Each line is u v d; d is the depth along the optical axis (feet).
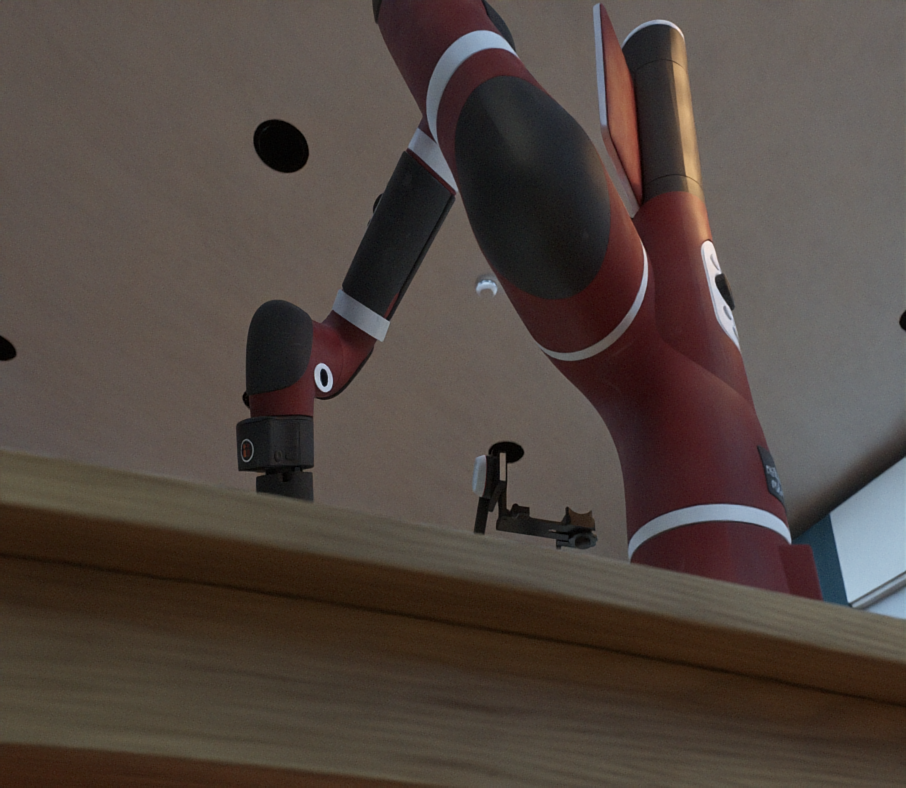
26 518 1.305
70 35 9.282
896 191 10.343
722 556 2.048
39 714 1.323
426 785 1.426
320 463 16.181
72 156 10.585
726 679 1.663
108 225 11.474
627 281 2.462
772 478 2.201
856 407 13.798
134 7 8.965
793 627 1.549
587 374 2.618
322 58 9.260
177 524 1.326
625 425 2.486
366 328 3.683
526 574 1.450
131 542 1.357
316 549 1.369
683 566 2.076
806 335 12.466
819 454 14.945
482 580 1.425
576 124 2.311
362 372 13.765
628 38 3.113
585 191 2.220
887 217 10.662
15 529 1.337
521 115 2.265
